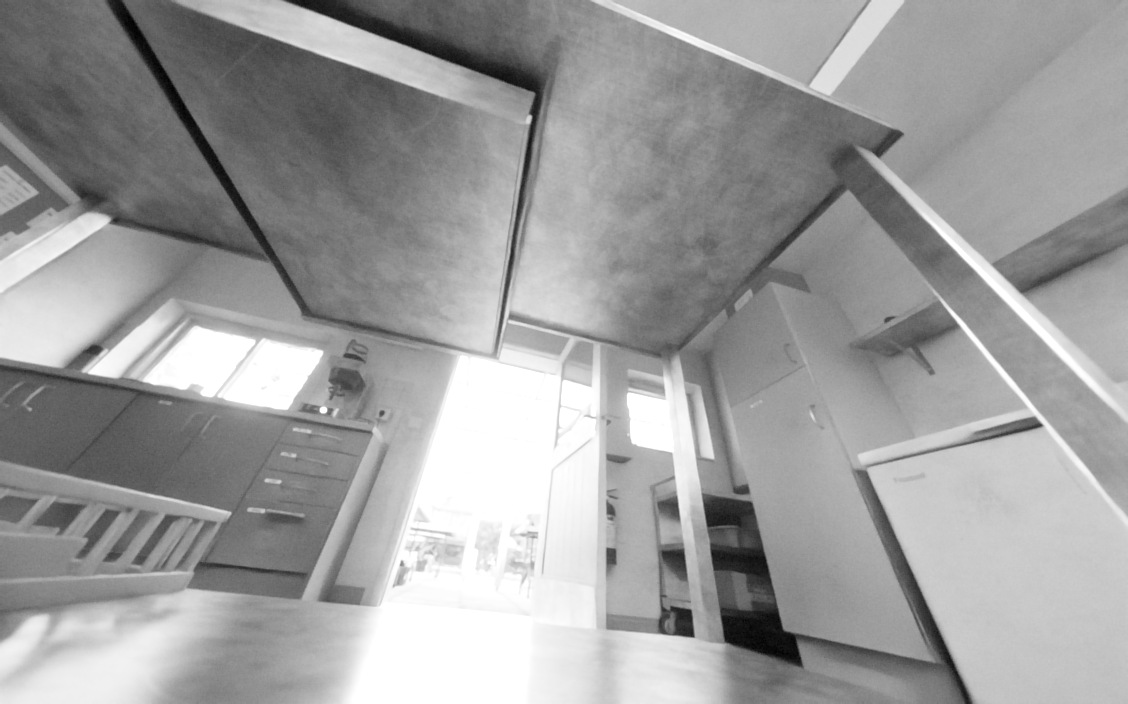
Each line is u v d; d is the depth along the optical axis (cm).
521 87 46.0
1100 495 81.2
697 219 59.7
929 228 36.0
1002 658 90.1
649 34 40.3
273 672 20.1
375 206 47.6
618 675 28.6
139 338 225.2
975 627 95.9
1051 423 25.4
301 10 37.7
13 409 153.0
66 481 27.6
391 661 24.9
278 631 29.2
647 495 253.1
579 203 59.4
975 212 162.0
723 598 197.8
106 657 19.3
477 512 564.9
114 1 32.1
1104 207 108.6
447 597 272.3
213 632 26.6
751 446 198.3
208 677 18.3
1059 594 83.7
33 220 171.6
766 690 29.6
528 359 312.6
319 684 19.2
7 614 24.8
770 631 217.8
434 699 19.1
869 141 47.1
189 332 250.9
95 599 32.0
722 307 76.0
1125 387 80.8
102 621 25.9
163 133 56.6
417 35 42.6
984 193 160.3
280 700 16.7
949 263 33.6
